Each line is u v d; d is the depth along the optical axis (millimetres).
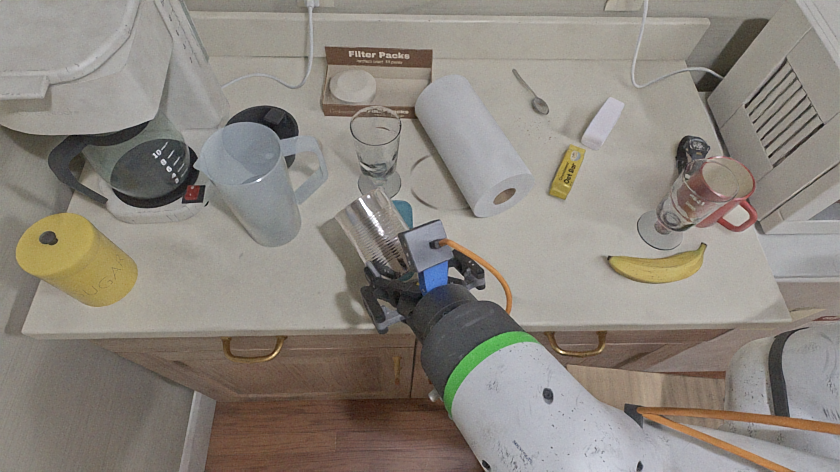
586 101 934
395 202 790
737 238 797
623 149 879
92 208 781
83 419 895
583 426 321
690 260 733
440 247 441
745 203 733
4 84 484
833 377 479
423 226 455
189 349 876
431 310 459
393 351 929
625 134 897
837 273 840
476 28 912
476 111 765
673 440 388
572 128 899
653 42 953
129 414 1046
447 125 766
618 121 912
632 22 913
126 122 573
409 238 450
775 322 733
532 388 349
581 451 307
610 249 779
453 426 1487
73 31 521
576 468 301
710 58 1039
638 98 942
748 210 731
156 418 1162
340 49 880
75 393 873
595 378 765
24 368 756
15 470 738
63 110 537
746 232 803
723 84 957
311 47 849
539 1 904
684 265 727
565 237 787
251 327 697
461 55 969
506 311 472
